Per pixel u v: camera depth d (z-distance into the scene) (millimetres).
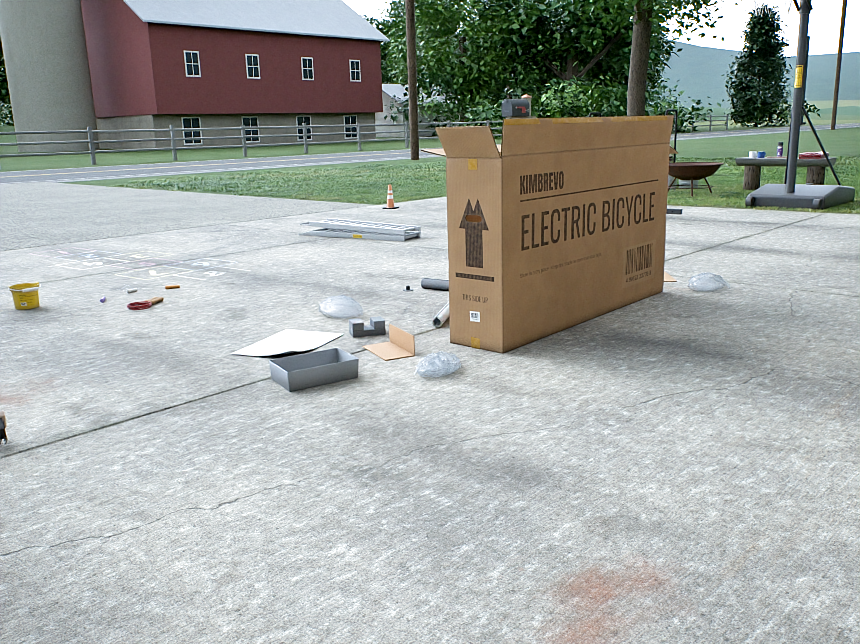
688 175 9866
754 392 2831
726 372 3061
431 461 2324
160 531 1962
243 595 1681
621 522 1941
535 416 2657
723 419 2586
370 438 2509
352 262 5811
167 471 2308
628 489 2114
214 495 2147
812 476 2161
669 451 2348
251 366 3313
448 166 3383
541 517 1976
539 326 3577
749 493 2073
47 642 1546
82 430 2649
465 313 3483
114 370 3312
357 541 1887
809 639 1492
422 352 3447
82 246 7042
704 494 2074
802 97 8220
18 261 6290
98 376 3236
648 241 4292
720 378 2993
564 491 2112
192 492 2169
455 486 2159
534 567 1755
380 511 2030
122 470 2324
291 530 1947
